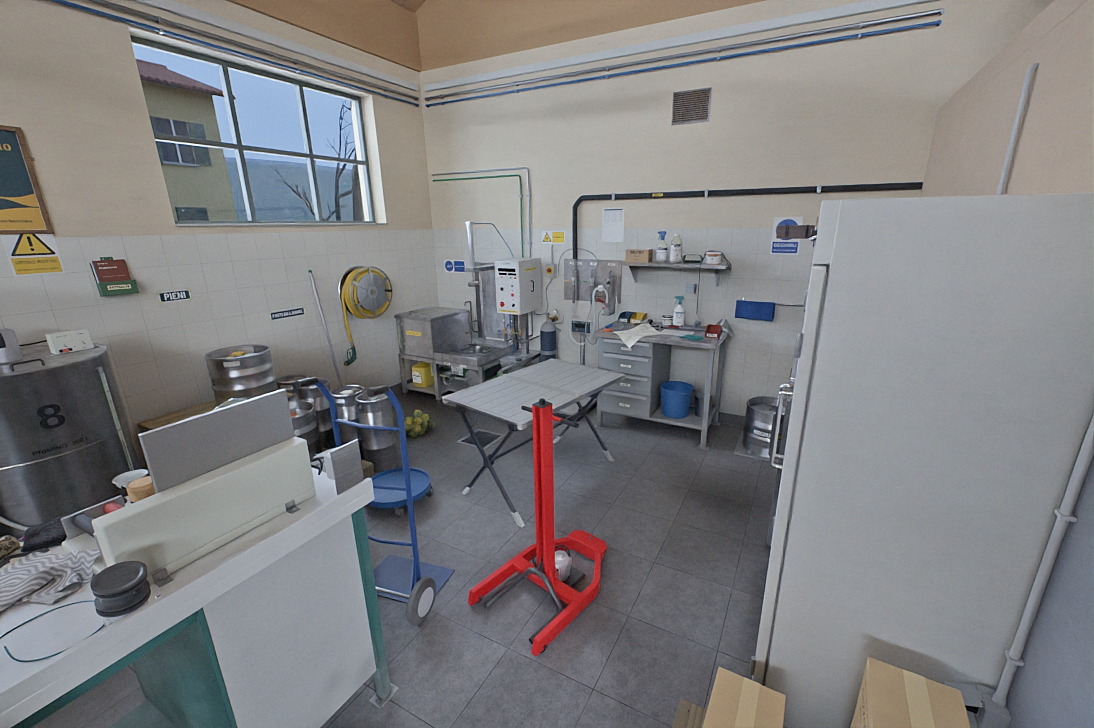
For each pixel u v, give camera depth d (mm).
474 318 5255
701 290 4008
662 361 4024
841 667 1450
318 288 4082
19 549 1284
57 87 2564
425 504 3036
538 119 4291
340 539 1494
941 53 2938
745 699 1383
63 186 2633
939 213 1059
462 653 1980
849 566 1358
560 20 3970
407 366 5132
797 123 3382
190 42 3060
